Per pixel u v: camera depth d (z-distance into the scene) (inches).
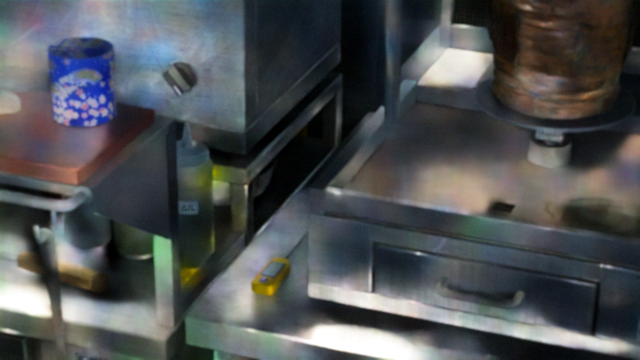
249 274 75.72
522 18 69.83
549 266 66.88
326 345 69.71
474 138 77.80
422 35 81.79
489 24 73.38
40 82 71.77
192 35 79.48
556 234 66.13
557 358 68.85
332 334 70.53
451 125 79.32
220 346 71.85
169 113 81.94
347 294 71.23
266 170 86.68
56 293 64.81
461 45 85.55
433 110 81.17
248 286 74.60
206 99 80.76
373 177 73.32
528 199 71.30
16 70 71.73
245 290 74.23
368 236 69.54
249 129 81.28
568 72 70.23
